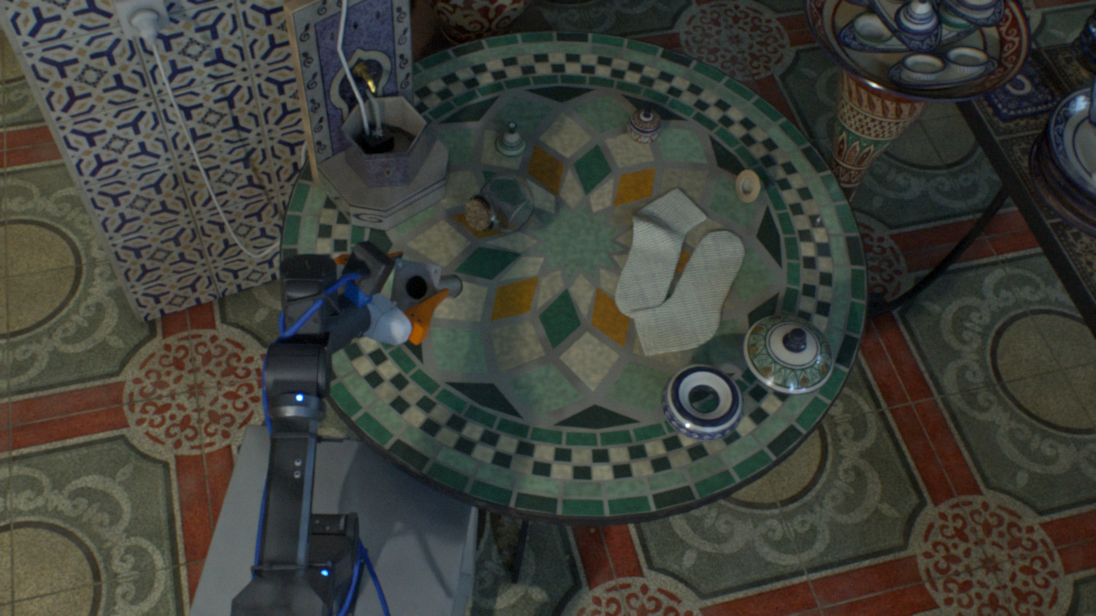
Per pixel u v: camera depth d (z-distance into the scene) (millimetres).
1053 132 1467
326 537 1251
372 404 1442
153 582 1875
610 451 1426
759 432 1453
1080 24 2742
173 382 2076
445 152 1606
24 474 1964
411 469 1397
